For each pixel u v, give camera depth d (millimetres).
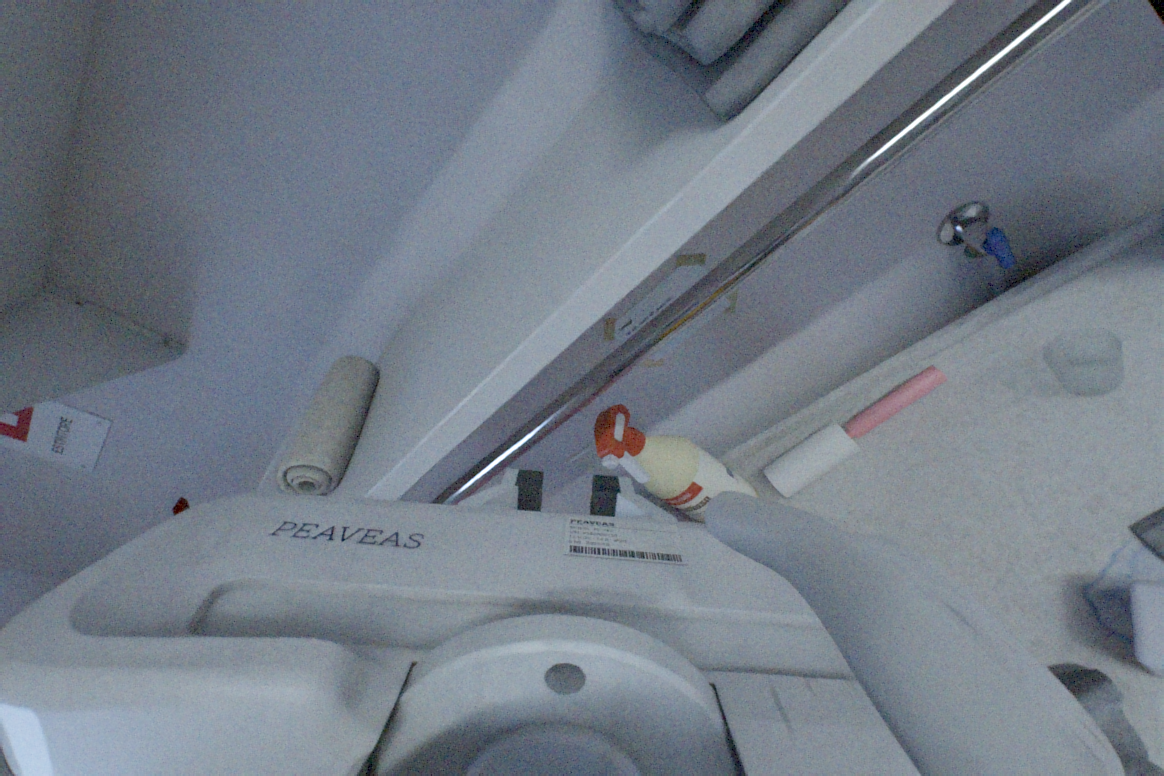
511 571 107
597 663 71
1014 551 407
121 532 845
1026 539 405
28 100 343
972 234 472
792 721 75
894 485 501
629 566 111
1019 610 388
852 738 73
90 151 418
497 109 405
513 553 113
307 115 403
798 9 159
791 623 100
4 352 453
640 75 313
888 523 488
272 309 535
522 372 253
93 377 490
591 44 376
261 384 613
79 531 837
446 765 78
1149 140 444
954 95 210
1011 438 446
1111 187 475
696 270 520
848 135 430
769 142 177
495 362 256
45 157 394
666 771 77
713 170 183
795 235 251
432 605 98
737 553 119
